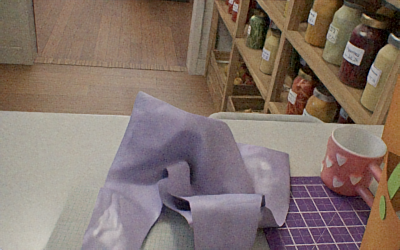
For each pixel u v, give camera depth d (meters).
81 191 0.496
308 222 0.502
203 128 0.508
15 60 2.554
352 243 0.483
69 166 0.532
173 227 0.468
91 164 0.541
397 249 0.323
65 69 2.599
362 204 0.545
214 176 0.513
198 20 2.585
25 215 0.454
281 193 0.527
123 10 3.701
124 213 0.459
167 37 3.298
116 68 2.710
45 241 0.428
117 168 0.518
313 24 1.222
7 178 0.498
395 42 0.858
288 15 1.340
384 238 0.353
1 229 0.433
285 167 0.570
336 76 1.081
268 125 0.687
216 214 0.402
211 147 0.511
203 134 0.505
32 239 0.428
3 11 2.395
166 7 3.947
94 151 0.565
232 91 2.170
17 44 2.513
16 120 0.600
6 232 0.431
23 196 0.477
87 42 2.998
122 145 0.529
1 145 0.548
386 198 0.359
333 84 1.035
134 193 0.503
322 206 0.531
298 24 1.346
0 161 0.522
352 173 0.527
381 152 0.542
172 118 0.511
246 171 0.526
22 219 0.448
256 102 2.146
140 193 0.504
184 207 0.469
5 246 0.416
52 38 2.971
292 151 0.632
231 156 0.523
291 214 0.510
